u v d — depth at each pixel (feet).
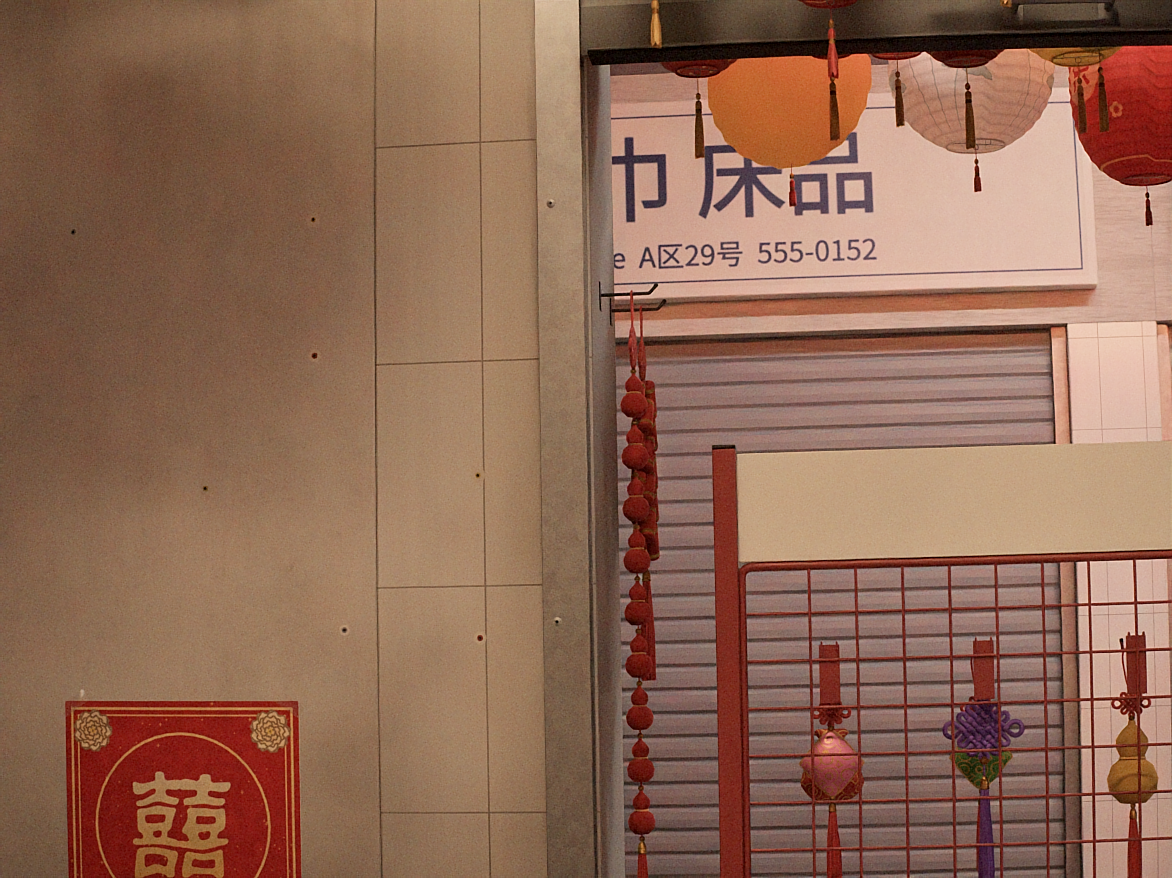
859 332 22.803
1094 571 22.031
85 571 9.441
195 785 9.273
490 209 9.376
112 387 9.512
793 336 23.001
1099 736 21.849
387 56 9.508
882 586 22.584
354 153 9.480
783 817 22.459
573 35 9.251
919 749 22.359
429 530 9.264
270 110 9.551
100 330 9.546
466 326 9.336
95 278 9.575
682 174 22.701
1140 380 22.170
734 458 7.340
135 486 9.451
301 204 9.487
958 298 22.499
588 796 8.909
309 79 9.543
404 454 9.312
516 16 9.453
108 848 9.293
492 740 9.137
